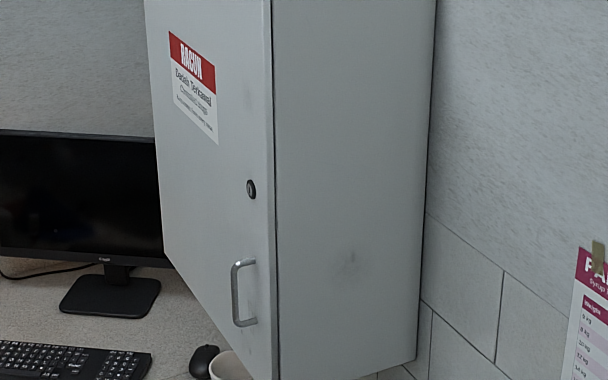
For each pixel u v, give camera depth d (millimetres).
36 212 2138
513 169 1102
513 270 1143
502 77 1087
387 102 1203
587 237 1005
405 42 1180
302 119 1154
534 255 1098
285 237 1213
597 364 1030
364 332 1346
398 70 1192
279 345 1284
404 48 1182
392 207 1277
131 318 2127
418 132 1247
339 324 1317
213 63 1263
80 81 2222
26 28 2116
